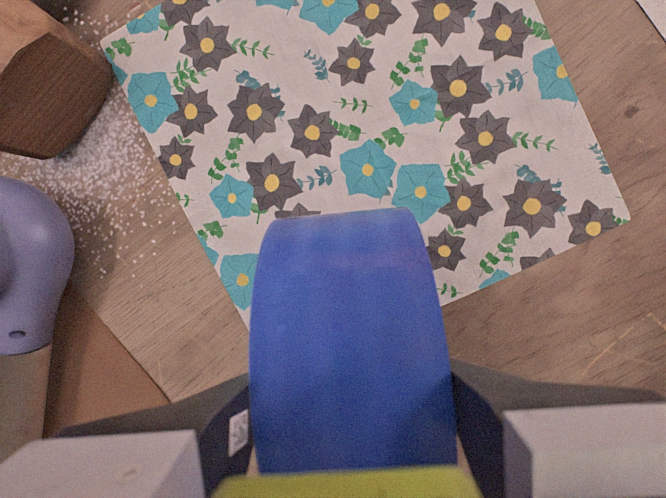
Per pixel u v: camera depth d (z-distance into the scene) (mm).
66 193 251
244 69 235
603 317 235
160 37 237
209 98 238
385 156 234
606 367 237
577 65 223
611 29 220
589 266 233
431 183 233
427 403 104
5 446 222
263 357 110
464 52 226
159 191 247
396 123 231
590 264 232
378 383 105
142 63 239
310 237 136
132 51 239
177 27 236
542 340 238
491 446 77
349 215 153
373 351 107
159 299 253
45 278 206
